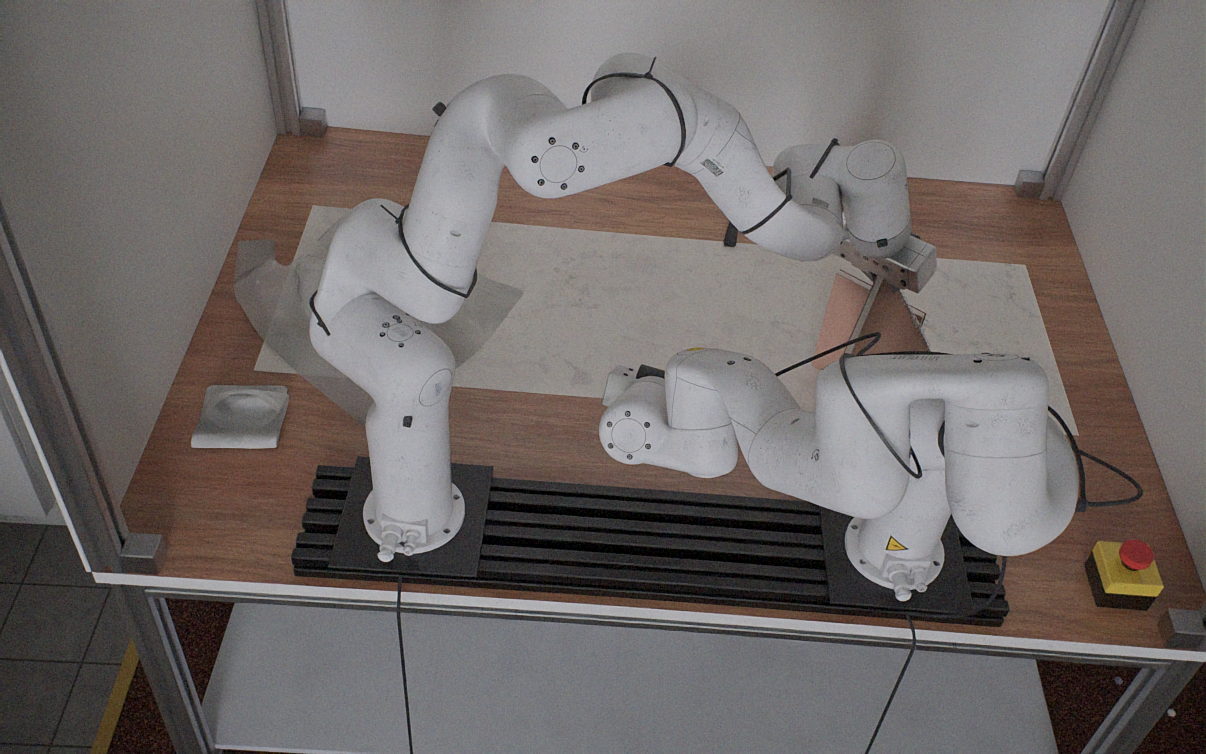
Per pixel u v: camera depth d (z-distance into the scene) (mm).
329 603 1523
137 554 1450
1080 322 1954
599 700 1981
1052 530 1040
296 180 2046
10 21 1175
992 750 1980
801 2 1968
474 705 1956
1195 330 1667
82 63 1339
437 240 1217
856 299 1701
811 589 1488
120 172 1464
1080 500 1074
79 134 1344
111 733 2120
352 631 2035
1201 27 1722
